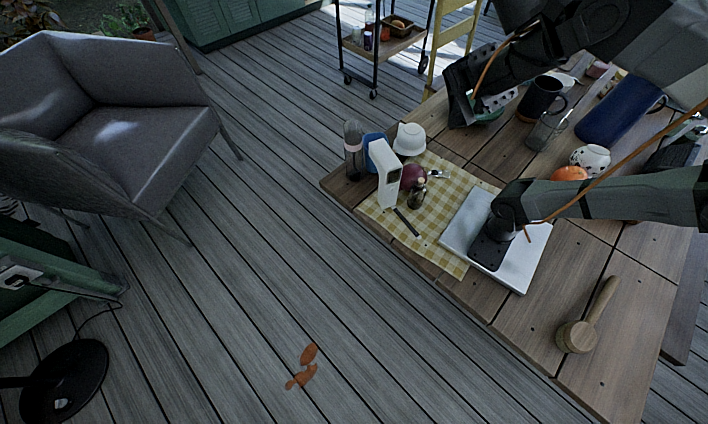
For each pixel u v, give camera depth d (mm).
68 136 1127
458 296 532
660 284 550
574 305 525
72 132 1137
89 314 1191
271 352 1117
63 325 1164
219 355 1109
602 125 725
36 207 1496
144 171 1078
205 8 2184
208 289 1258
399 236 603
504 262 553
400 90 2150
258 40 2570
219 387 1049
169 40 2112
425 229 614
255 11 2468
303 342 1140
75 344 1108
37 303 1034
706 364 1113
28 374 1064
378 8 1508
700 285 841
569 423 1001
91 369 1056
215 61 2354
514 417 1009
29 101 1042
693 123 834
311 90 2135
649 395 1052
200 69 2217
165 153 1152
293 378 1067
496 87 373
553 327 503
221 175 1641
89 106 1237
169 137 1179
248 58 2388
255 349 1123
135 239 1396
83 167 841
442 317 1202
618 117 691
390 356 1115
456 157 741
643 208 329
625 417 430
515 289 526
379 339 1150
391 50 1822
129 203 1006
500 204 485
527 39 316
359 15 2900
